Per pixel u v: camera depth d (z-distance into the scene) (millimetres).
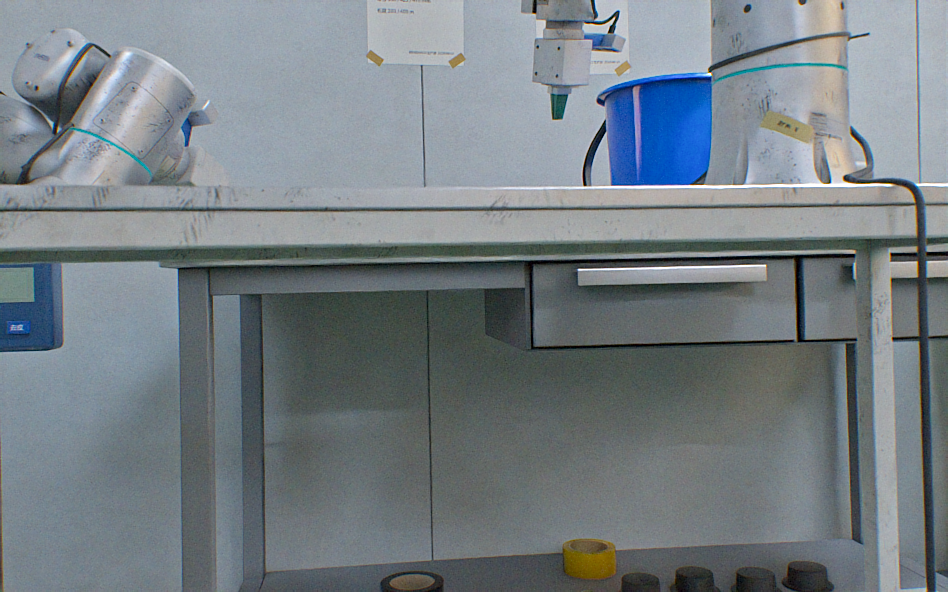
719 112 865
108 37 1872
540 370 1979
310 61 1921
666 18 2015
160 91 993
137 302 1877
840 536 2059
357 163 1932
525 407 1974
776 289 1341
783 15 819
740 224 694
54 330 1453
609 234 673
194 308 1240
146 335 1879
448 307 1954
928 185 724
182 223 613
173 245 612
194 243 614
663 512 2011
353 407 1929
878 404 1052
